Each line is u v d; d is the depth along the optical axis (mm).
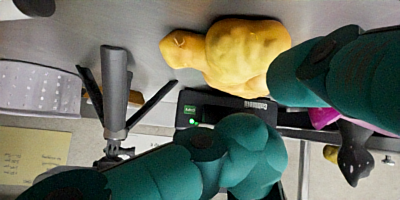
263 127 61
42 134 702
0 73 295
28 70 303
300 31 122
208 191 57
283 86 60
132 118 277
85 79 273
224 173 55
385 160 377
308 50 53
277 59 65
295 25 116
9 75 295
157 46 176
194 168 51
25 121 701
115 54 185
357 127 205
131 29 146
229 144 57
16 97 292
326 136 355
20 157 684
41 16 106
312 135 388
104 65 192
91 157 723
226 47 106
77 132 725
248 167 57
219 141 59
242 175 57
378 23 104
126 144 744
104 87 207
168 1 106
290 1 95
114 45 186
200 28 133
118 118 230
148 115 750
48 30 167
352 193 878
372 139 277
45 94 312
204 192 57
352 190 880
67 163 709
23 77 299
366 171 197
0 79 293
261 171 57
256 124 61
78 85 370
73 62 275
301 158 599
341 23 108
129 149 253
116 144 247
